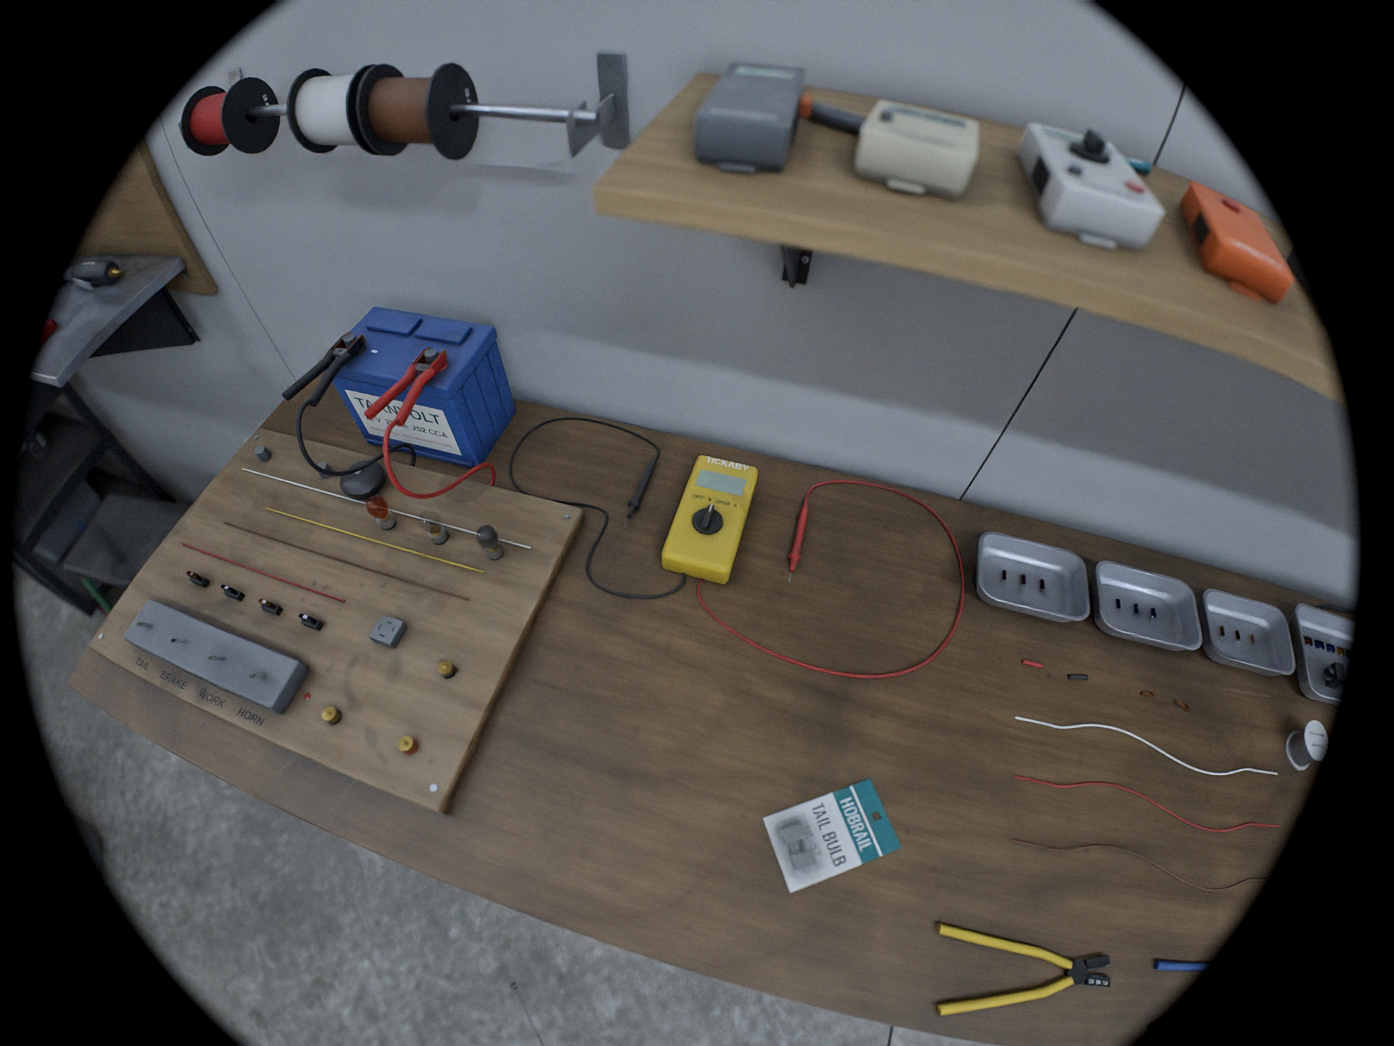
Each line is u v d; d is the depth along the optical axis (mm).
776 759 628
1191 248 353
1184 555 793
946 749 635
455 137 514
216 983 1129
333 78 490
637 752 630
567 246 693
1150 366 593
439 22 509
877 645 705
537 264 726
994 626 721
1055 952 516
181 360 1141
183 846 1306
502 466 854
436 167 647
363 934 1235
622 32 487
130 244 851
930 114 383
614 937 530
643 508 815
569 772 617
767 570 762
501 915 1277
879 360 700
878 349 689
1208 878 543
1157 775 613
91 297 801
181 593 697
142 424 1468
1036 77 423
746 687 673
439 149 498
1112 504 764
